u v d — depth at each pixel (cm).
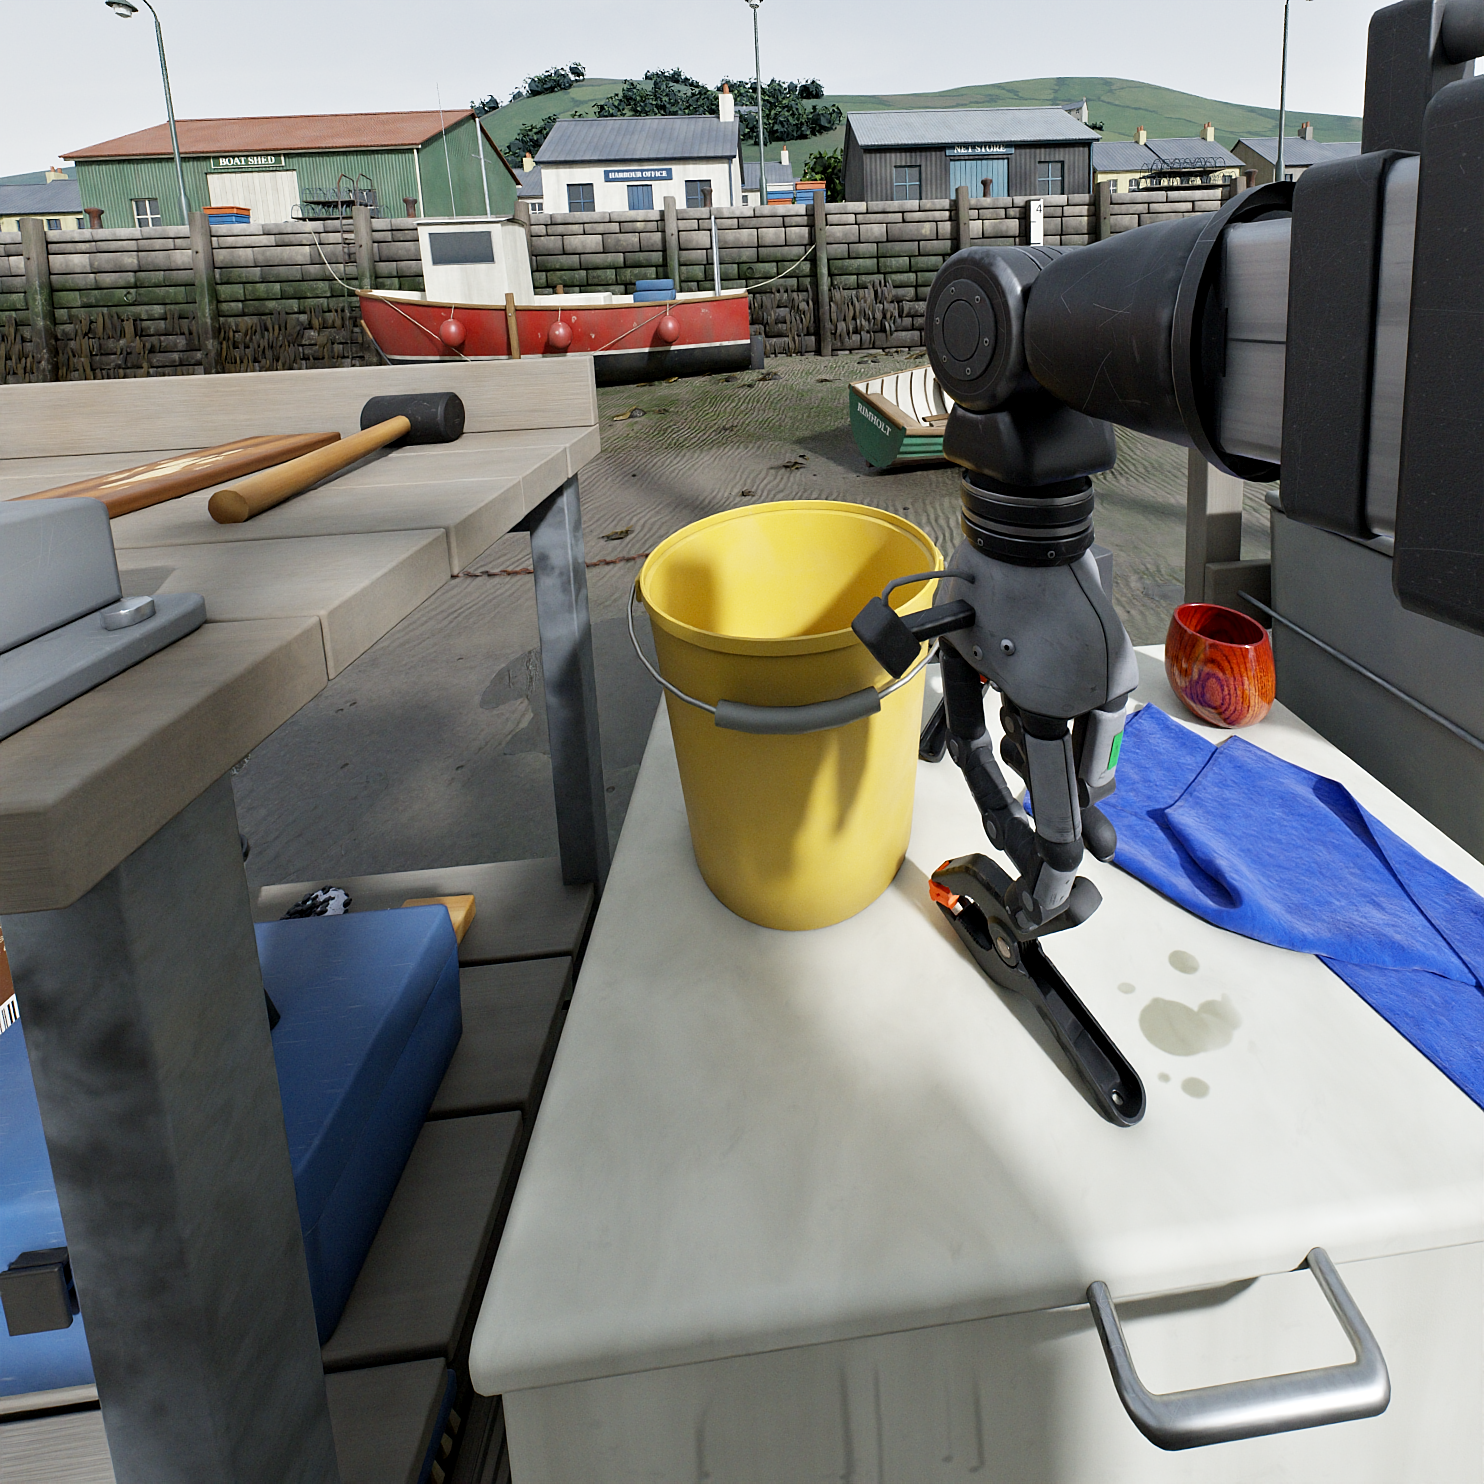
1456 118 9.8
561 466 65.3
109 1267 24.9
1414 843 49.4
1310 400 12.7
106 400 72.3
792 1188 31.7
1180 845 49.7
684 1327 27.8
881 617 23.8
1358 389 11.9
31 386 71.6
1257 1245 29.5
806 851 42.9
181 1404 25.8
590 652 78.2
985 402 23.9
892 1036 38.1
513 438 71.5
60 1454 39.6
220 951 27.1
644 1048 38.0
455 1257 47.1
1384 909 43.7
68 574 27.9
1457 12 12.4
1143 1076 35.6
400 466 60.8
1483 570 9.9
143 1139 24.4
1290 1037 37.1
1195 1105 34.2
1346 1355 32.0
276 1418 28.8
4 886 19.4
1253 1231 29.7
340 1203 44.5
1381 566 63.9
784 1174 32.3
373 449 61.2
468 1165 52.2
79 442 72.6
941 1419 30.6
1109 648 23.3
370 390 74.3
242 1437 27.1
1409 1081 34.9
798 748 41.0
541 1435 29.0
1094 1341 30.7
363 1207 46.8
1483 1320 32.4
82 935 23.4
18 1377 41.4
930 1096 35.1
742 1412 29.7
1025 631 24.1
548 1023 62.3
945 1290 28.5
